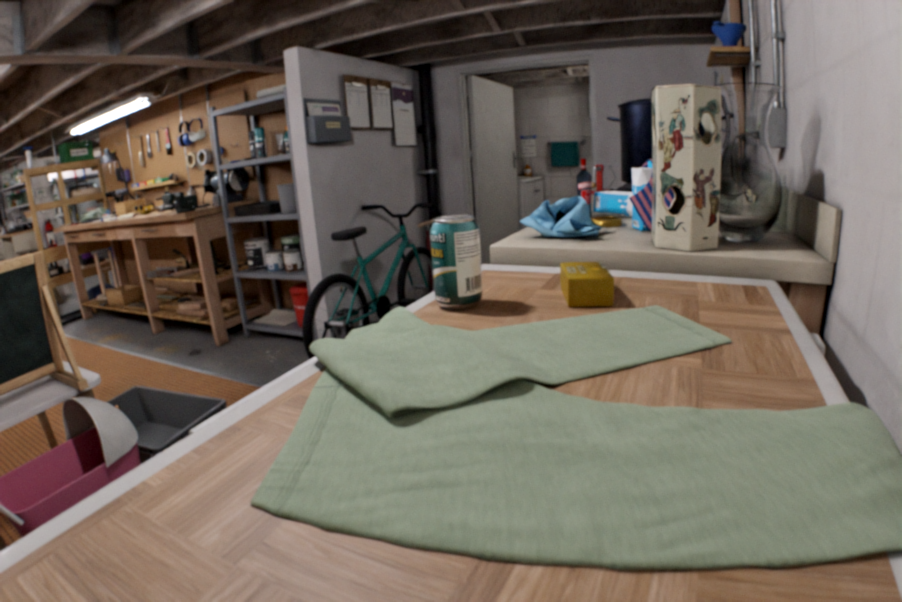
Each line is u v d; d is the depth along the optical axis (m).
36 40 1.351
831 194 0.719
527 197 4.468
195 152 3.389
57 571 0.227
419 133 3.506
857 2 0.505
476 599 0.222
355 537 0.268
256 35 1.998
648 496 0.277
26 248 4.650
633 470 0.303
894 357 0.453
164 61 2.106
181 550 0.255
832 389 0.377
